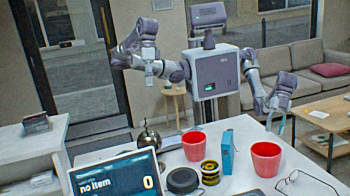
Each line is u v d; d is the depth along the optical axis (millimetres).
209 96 1515
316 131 2578
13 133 1075
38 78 3016
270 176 928
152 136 993
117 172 774
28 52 2908
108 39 3030
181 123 3421
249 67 1506
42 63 2981
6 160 903
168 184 921
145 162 796
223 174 983
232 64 1495
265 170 916
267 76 3349
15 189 1002
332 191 843
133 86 3273
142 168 793
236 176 966
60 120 1142
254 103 1424
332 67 3093
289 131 2916
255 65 1512
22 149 937
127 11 2997
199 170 1025
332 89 3094
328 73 3020
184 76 1463
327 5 3683
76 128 3304
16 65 2853
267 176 928
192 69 1444
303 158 1015
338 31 3862
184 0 3252
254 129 1264
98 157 1203
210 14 1388
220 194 891
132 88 3277
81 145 3192
